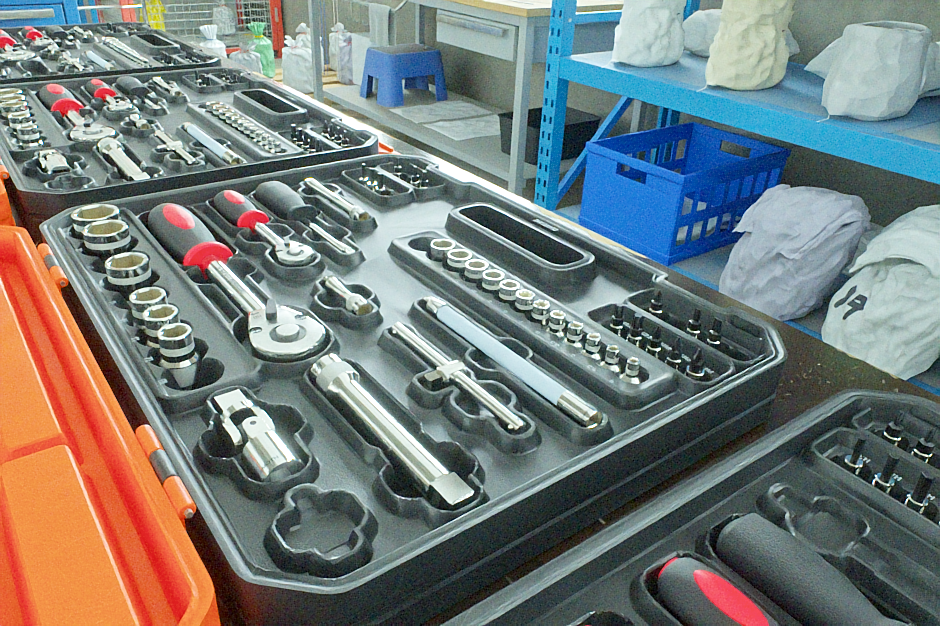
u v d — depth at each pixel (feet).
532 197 9.545
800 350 1.655
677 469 1.252
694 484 1.039
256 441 1.083
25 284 1.639
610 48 8.254
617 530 0.956
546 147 7.381
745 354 1.441
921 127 5.020
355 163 2.258
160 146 2.328
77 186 2.091
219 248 1.658
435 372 1.267
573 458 1.080
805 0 7.176
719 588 0.856
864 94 4.943
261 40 12.967
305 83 12.224
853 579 0.948
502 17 7.549
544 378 1.254
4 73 3.228
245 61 11.579
